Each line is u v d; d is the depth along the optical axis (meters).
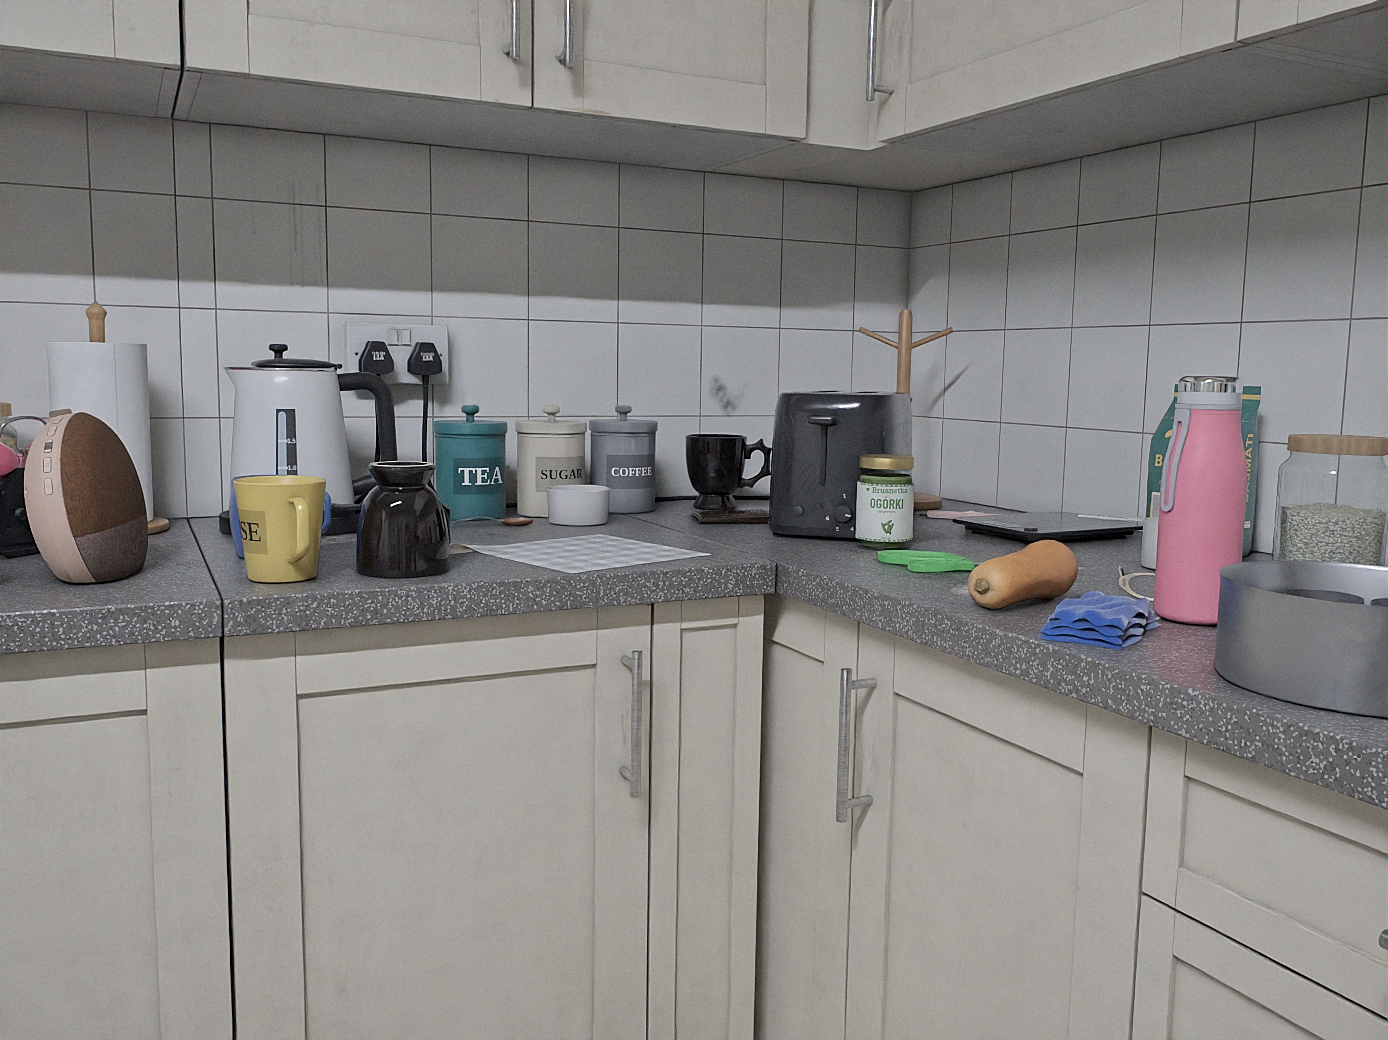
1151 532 1.349
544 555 1.370
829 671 1.319
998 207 1.910
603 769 1.322
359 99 1.444
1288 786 0.801
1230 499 1.032
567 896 1.327
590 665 1.307
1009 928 1.072
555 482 1.708
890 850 1.234
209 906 1.153
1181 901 0.887
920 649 1.166
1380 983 0.747
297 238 1.668
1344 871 0.772
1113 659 0.924
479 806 1.269
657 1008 1.390
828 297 2.063
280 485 1.156
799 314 2.041
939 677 1.141
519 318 1.823
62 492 1.111
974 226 1.965
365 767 1.209
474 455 1.657
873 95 1.611
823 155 1.770
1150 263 1.635
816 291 2.051
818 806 1.363
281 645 1.152
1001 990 1.085
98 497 1.143
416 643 1.211
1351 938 0.770
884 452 1.521
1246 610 0.837
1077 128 1.543
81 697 1.082
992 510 1.902
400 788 1.228
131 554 1.199
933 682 1.150
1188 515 1.041
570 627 1.285
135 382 1.469
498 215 1.790
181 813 1.132
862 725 1.264
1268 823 0.823
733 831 1.409
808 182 2.019
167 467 1.628
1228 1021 0.859
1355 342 1.369
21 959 1.090
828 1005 1.349
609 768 1.325
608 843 1.336
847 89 1.695
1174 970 0.900
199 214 1.609
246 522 1.169
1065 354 1.788
